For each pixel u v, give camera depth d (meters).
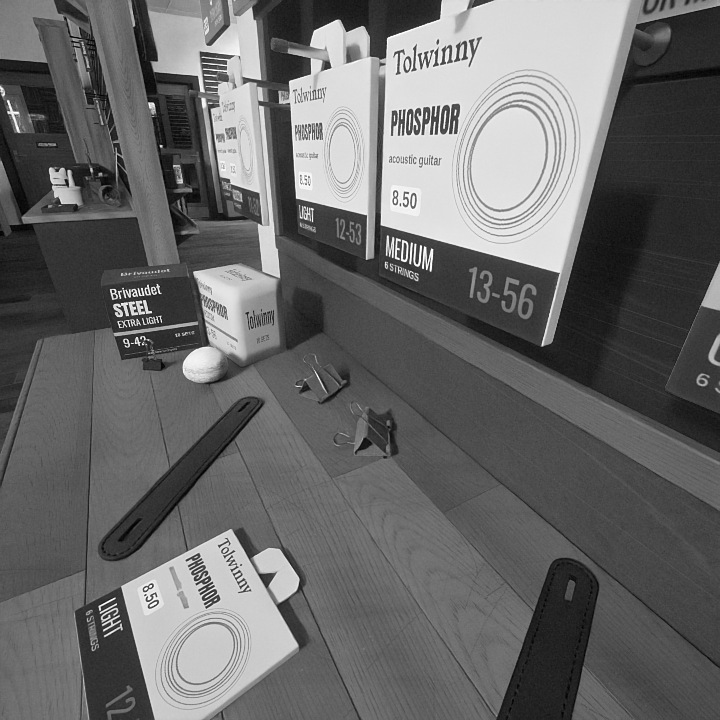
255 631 0.248
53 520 0.328
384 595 0.276
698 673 0.237
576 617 0.261
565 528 0.320
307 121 0.278
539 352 0.279
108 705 0.215
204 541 0.312
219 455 0.399
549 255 0.133
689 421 0.208
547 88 0.121
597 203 0.223
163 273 0.571
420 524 0.329
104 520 0.329
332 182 0.269
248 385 0.517
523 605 0.271
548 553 0.306
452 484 0.368
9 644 0.247
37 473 0.375
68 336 0.643
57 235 2.042
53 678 0.231
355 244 0.264
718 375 0.109
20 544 0.308
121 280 0.539
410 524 0.329
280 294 0.562
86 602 0.270
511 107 0.132
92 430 0.432
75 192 2.285
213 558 0.292
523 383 0.287
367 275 0.462
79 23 2.095
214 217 7.359
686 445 0.205
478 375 0.368
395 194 0.194
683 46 0.173
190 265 4.455
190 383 0.520
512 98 0.131
